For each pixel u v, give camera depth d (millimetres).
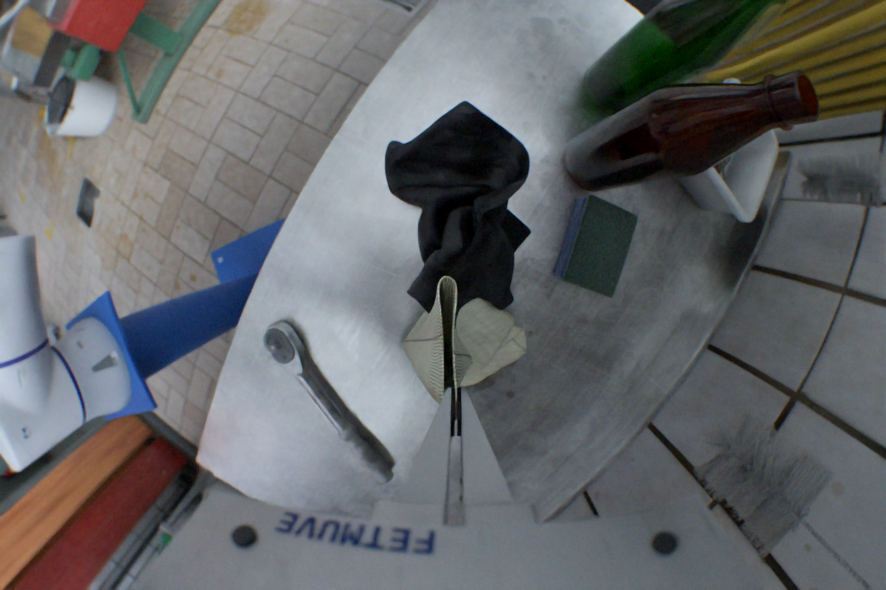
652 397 333
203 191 1095
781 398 177
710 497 201
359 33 916
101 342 376
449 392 160
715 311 296
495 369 359
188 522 53
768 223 249
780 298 215
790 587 76
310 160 1070
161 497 1362
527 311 351
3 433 150
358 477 424
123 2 346
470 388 379
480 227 239
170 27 819
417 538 57
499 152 285
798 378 165
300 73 964
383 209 322
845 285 131
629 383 376
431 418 392
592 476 349
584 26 249
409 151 267
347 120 295
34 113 817
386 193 318
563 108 285
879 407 72
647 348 362
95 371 360
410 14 890
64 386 283
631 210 314
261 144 1047
